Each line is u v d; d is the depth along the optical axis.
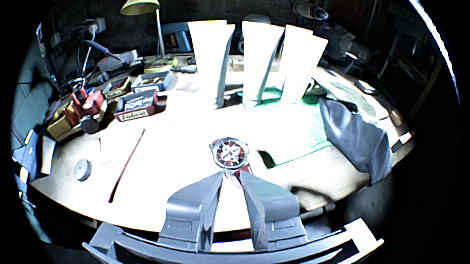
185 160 0.204
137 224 0.135
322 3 0.364
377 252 0.550
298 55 0.201
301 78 0.229
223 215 0.160
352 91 0.290
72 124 0.174
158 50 0.470
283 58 0.267
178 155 0.208
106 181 0.161
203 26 0.162
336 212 0.921
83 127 0.186
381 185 1.042
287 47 0.243
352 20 0.401
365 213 0.871
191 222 0.061
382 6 0.262
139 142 0.215
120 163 0.178
